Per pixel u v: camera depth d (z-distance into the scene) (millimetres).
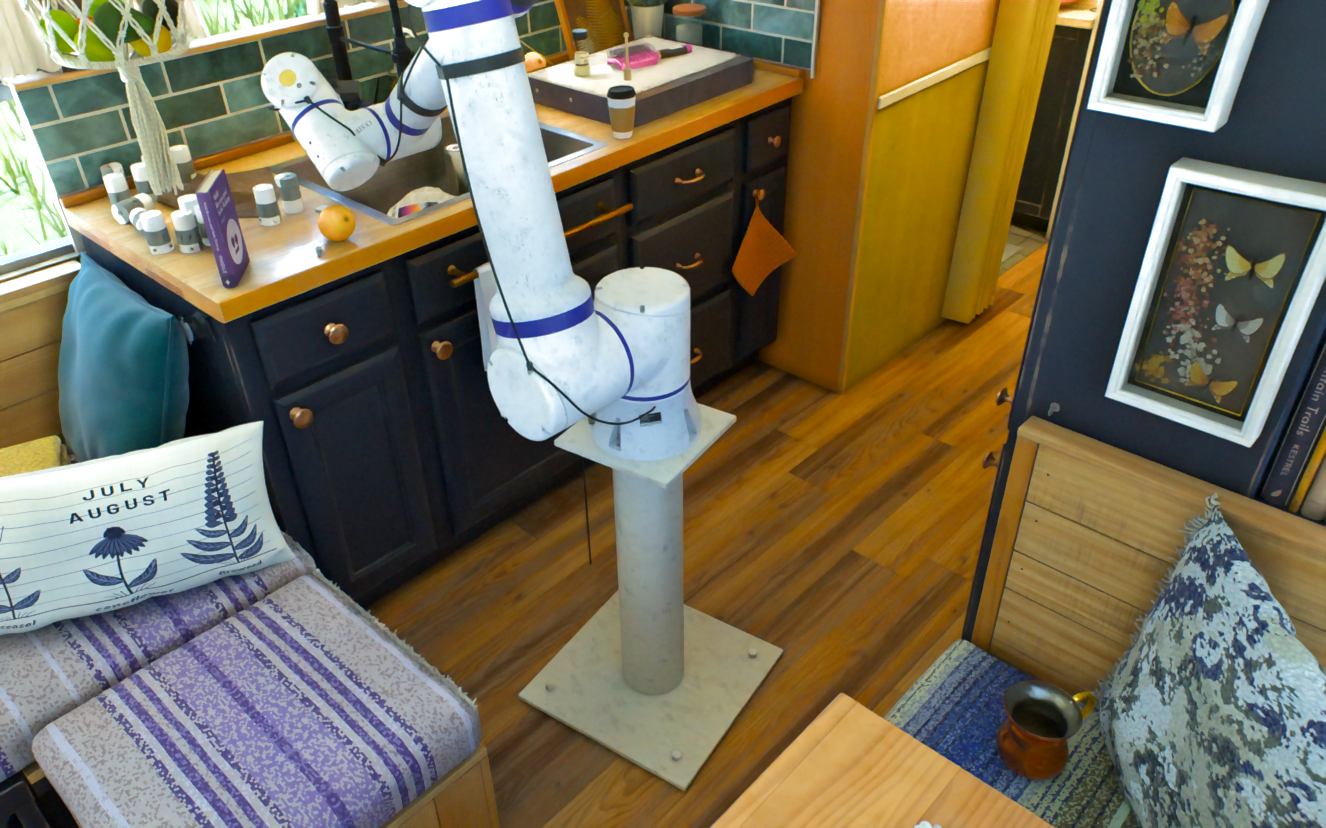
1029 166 3850
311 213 2008
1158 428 1291
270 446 1934
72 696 1627
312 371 1937
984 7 2789
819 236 2863
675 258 2588
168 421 1877
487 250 1398
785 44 2656
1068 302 1300
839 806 1075
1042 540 1435
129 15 1668
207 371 1940
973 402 3007
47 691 1619
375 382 2031
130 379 1833
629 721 2069
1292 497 1237
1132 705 1266
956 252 3240
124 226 1979
